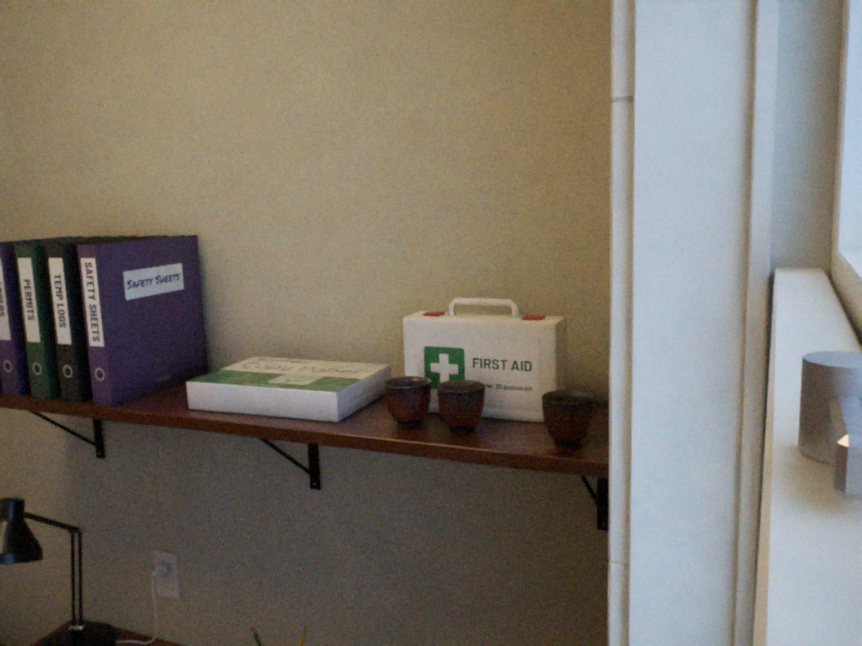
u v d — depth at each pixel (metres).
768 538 0.156
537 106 1.318
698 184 0.646
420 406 1.228
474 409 1.190
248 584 1.749
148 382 1.507
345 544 1.625
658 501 0.703
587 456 1.085
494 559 1.492
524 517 1.453
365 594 1.625
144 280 1.488
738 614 0.677
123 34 1.637
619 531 0.738
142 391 1.492
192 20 1.563
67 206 1.778
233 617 1.783
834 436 0.169
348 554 1.626
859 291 0.394
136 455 1.820
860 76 0.545
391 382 1.273
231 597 1.775
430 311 1.357
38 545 1.594
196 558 1.798
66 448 1.910
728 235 0.643
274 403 1.319
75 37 1.689
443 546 1.532
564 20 1.278
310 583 1.678
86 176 1.741
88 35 1.674
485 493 1.477
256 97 1.533
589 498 1.396
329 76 1.463
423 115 1.402
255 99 1.535
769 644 0.120
